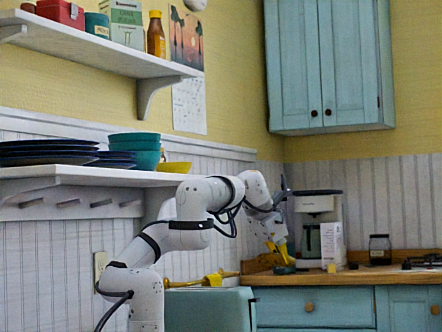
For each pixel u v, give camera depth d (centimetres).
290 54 371.5
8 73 208.1
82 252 233.7
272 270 364.6
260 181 218.5
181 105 297.9
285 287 335.3
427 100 377.9
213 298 236.2
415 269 325.5
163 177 221.6
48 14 202.7
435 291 313.4
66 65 232.3
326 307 328.5
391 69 381.1
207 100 320.7
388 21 381.9
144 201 265.5
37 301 213.0
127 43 237.1
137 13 239.8
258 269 354.4
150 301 186.2
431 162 375.8
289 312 334.0
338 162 391.7
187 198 200.1
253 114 365.9
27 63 215.7
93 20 220.2
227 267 328.2
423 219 375.9
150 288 186.4
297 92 369.4
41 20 190.7
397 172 381.2
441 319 312.1
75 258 230.3
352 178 388.8
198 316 237.3
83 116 238.7
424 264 326.7
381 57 362.5
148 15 279.9
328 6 366.0
